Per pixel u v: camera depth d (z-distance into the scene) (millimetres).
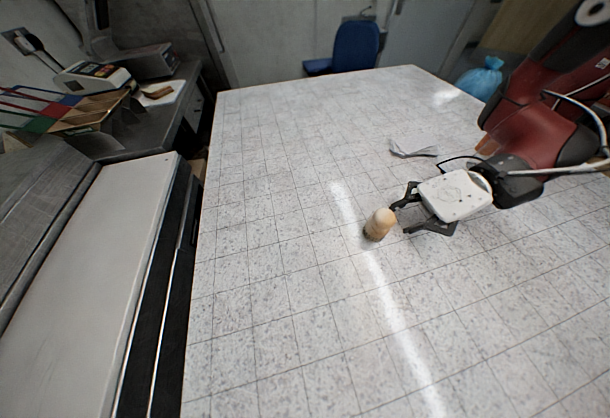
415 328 295
